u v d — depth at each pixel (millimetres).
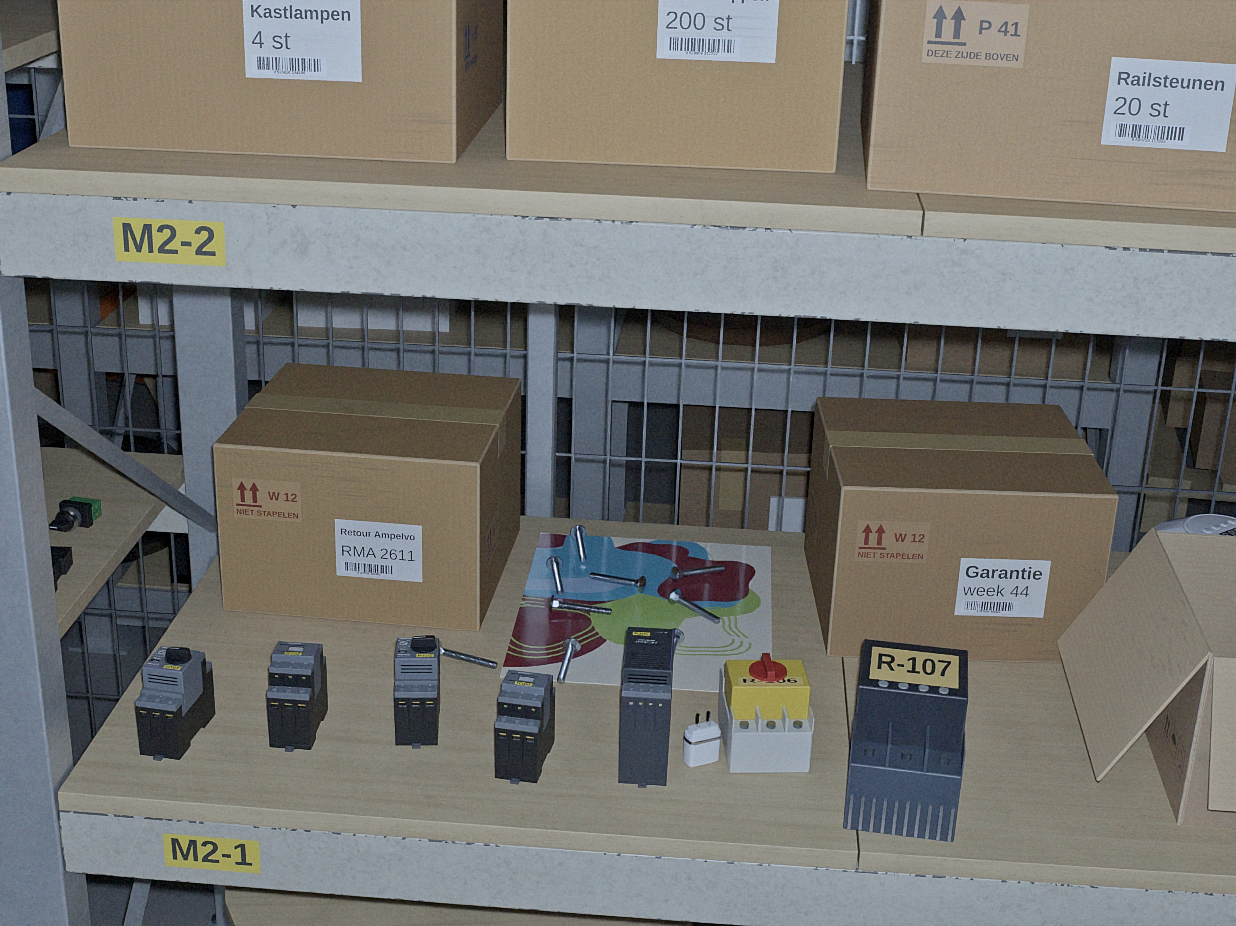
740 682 1815
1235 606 1974
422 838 1728
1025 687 2006
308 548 2074
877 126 1490
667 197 1465
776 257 1477
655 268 1489
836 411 2202
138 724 1800
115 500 2271
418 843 1732
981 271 1467
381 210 1490
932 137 1488
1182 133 1461
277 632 2075
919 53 1462
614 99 1550
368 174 1511
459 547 2050
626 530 2378
